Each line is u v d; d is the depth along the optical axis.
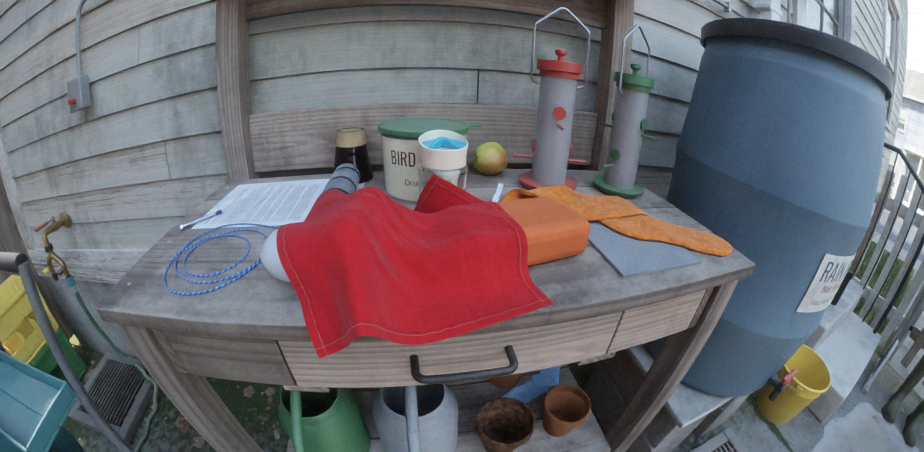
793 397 0.690
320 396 0.693
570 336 0.381
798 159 0.364
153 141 0.602
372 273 0.273
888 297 0.814
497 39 0.708
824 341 0.893
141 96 0.542
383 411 0.568
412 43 0.677
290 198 0.534
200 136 0.650
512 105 0.719
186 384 0.320
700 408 0.582
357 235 0.277
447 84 0.737
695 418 0.561
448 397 0.617
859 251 1.088
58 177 0.513
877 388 0.630
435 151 0.417
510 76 0.756
